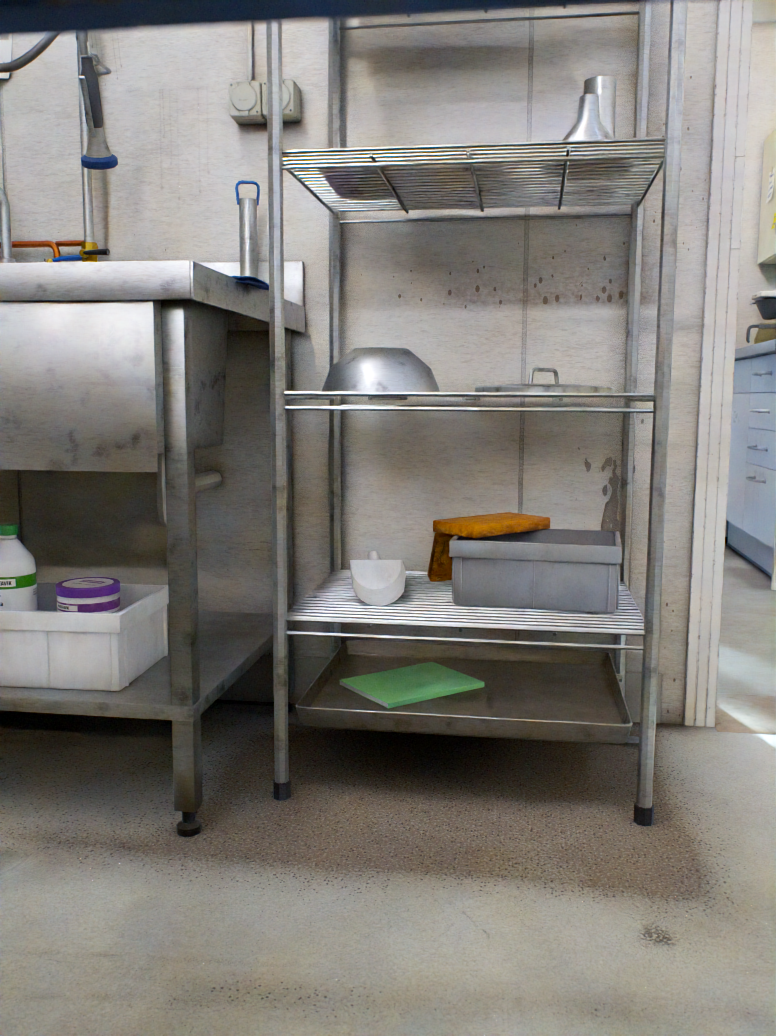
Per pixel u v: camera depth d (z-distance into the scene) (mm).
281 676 1559
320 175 1611
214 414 1775
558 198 1763
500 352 1925
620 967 1123
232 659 1677
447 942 1173
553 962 1132
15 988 1076
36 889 1293
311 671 2069
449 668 1878
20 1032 1002
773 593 3315
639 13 1770
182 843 1429
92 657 1483
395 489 1995
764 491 3518
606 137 1495
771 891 1299
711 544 1901
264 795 1604
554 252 1884
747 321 4853
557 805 1571
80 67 1891
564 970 1117
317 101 1914
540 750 1817
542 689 1779
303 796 1600
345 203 1823
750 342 4864
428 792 1620
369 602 1660
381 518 2007
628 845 1431
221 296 1429
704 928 1207
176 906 1252
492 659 1968
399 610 1616
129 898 1271
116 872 1341
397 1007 1047
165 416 1368
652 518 1438
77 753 1788
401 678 1808
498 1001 1058
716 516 1893
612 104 1692
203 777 1678
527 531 1796
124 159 1989
